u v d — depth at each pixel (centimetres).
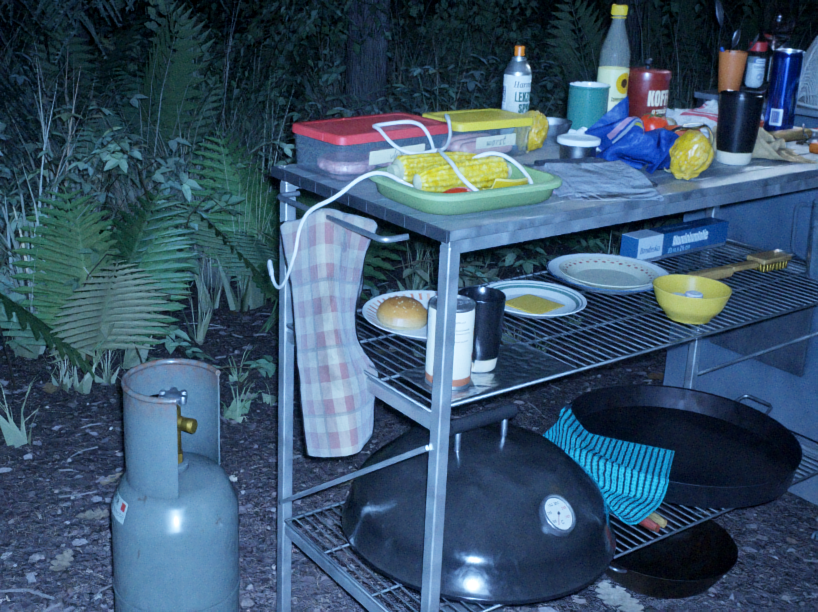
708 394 243.3
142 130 482.7
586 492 186.8
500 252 386.9
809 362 246.2
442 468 155.5
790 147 205.6
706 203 173.5
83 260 337.2
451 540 175.4
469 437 194.0
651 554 237.4
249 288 385.9
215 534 177.8
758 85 263.8
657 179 176.5
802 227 243.2
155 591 177.9
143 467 175.3
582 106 206.4
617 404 247.0
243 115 532.4
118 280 292.3
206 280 414.3
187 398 188.3
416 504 181.2
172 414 171.3
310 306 164.7
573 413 237.9
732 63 254.2
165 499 175.6
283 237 169.6
